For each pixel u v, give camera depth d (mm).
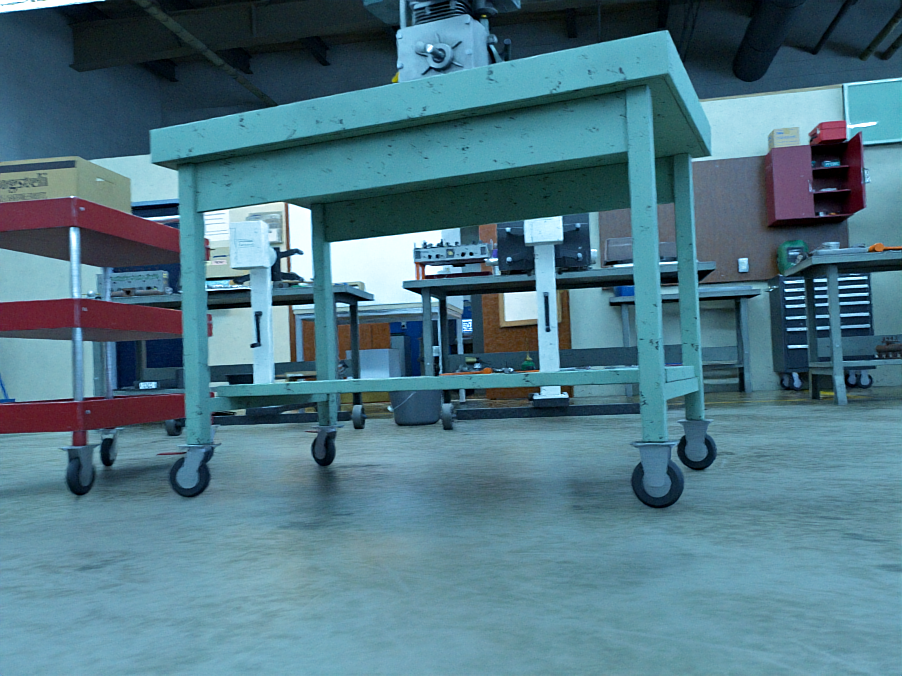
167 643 922
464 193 2452
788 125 7311
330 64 12670
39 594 1168
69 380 8490
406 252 6105
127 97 12206
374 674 798
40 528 1714
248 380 5604
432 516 1648
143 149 12562
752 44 10424
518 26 12169
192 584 1183
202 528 1627
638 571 1148
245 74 12912
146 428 5322
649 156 1634
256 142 1955
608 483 2001
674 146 2124
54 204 2224
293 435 4101
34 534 1647
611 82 1627
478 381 1888
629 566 1178
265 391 2115
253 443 3704
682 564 1178
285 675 807
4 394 7920
